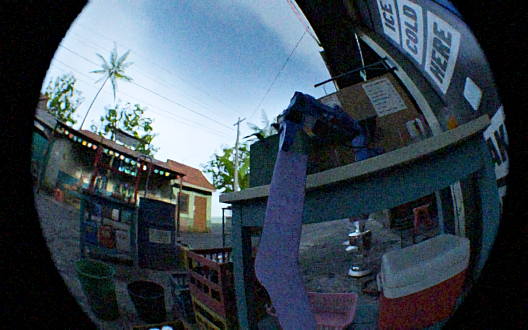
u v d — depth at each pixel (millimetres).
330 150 753
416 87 542
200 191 8004
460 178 118
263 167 593
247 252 421
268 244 224
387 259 298
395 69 707
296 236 219
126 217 3723
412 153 198
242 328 284
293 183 255
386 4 341
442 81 301
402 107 541
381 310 182
